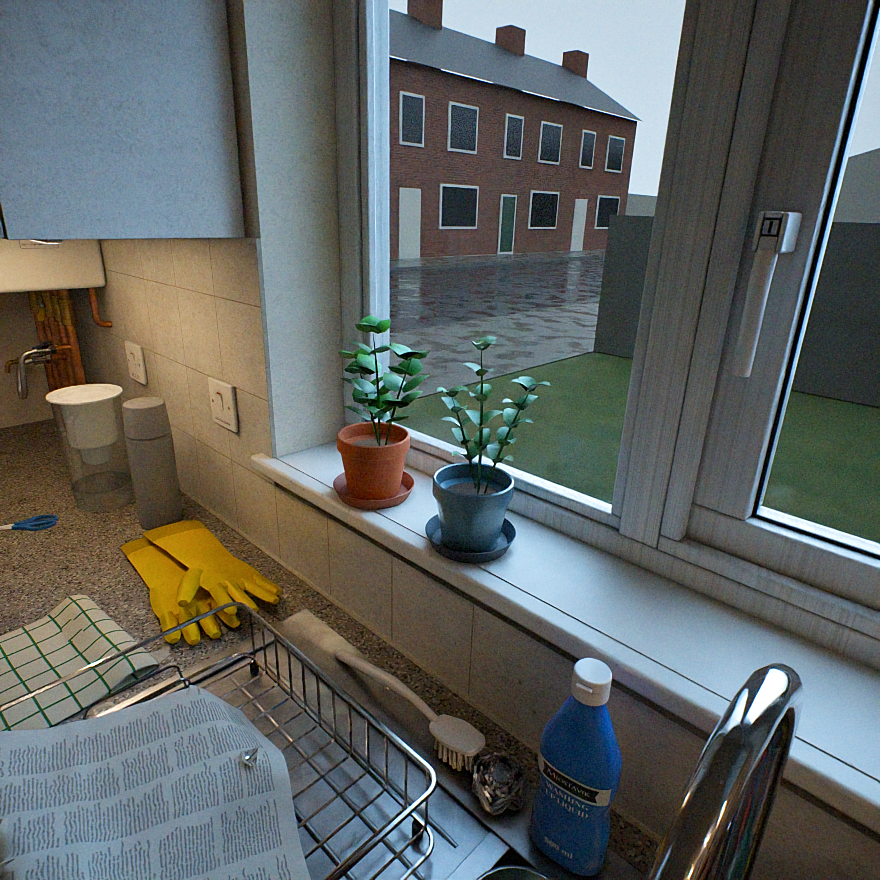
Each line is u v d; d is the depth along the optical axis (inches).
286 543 40.89
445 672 31.62
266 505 41.64
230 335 39.42
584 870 22.29
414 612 32.29
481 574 27.51
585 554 29.39
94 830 20.43
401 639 33.80
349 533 34.98
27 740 23.39
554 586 26.79
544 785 22.38
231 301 38.24
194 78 30.99
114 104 28.78
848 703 20.79
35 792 21.24
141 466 43.54
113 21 27.88
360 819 24.61
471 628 29.26
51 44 26.48
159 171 30.98
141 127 29.86
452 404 29.68
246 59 31.58
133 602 37.36
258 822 22.52
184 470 50.89
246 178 34.25
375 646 34.25
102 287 54.31
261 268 35.23
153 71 29.58
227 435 43.35
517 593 26.22
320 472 37.52
